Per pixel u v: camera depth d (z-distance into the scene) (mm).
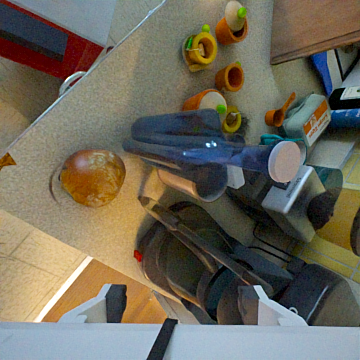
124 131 394
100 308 130
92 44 514
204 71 455
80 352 86
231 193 542
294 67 599
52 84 1072
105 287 144
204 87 463
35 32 755
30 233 1151
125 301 148
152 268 434
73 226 381
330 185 523
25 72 1009
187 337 93
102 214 404
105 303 133
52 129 336
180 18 406
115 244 429
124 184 414
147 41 383
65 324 101
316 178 435
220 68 474
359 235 337
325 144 709
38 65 869
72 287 1325
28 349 87
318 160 687
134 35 370
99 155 338
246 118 542
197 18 423
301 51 478
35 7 427
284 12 494
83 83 345
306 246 567
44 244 1197
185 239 332
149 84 401
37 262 1196
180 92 436
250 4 481
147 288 1617
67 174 323
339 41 416
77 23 467
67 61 904
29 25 743
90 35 484
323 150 699
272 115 554
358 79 730
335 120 669
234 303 275
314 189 439
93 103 359
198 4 418
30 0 421
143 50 383
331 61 683
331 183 524
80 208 381
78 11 464
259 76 538
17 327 99
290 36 491
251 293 138
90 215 393
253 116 554
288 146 152
